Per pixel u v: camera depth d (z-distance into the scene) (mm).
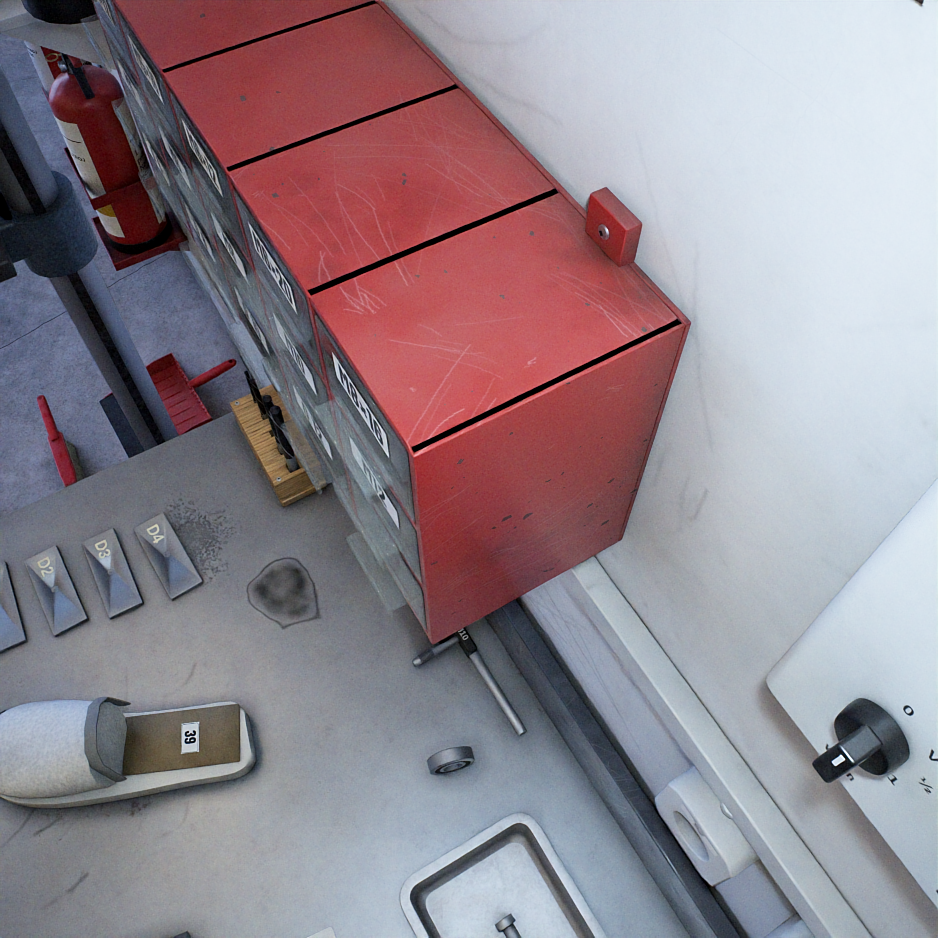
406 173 464
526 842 863
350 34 532
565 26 401
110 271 2455
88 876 849
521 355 399
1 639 973
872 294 310
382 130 483
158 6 551
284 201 453
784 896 634
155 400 1653
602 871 854
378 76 509
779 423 393
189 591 1011
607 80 392
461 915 830
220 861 858
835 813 508
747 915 726
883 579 287
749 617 498
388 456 413
